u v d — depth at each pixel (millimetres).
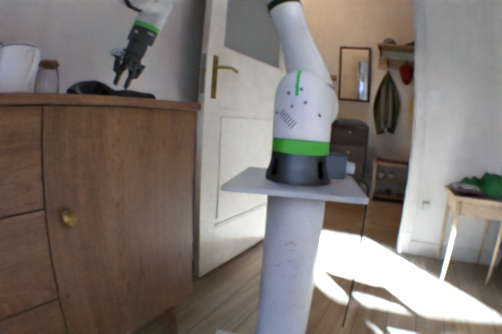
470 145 1749
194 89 1663
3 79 473
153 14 966
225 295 1460
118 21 1124
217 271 1710
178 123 923
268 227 753
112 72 1159
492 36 1546
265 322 776
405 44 3313
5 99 434
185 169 983
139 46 1003
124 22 1153
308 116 674
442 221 1893
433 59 1793
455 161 1813
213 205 1631
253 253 1994
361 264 1863
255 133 1939
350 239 2312
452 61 1730
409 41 3441
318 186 691
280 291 742
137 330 1103
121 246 770
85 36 1000
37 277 540
